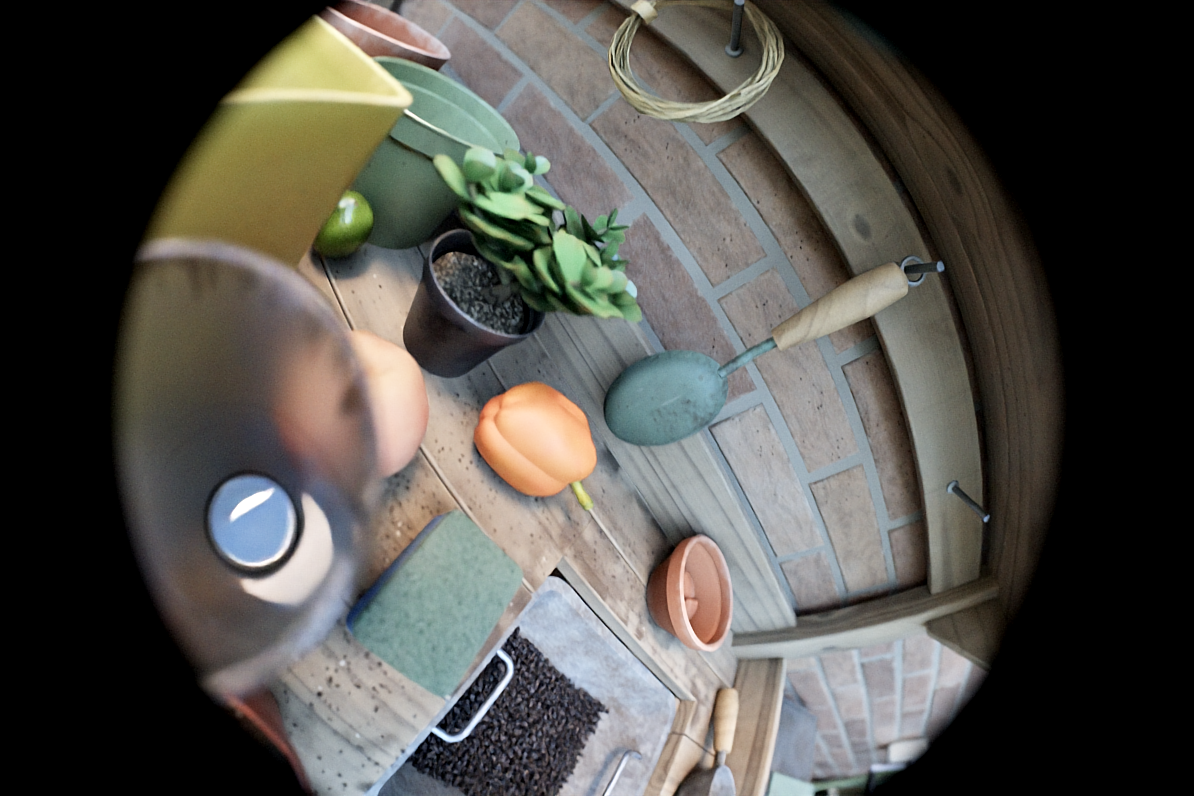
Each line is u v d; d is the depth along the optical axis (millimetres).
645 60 208
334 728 90
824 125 152
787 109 159
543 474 214
